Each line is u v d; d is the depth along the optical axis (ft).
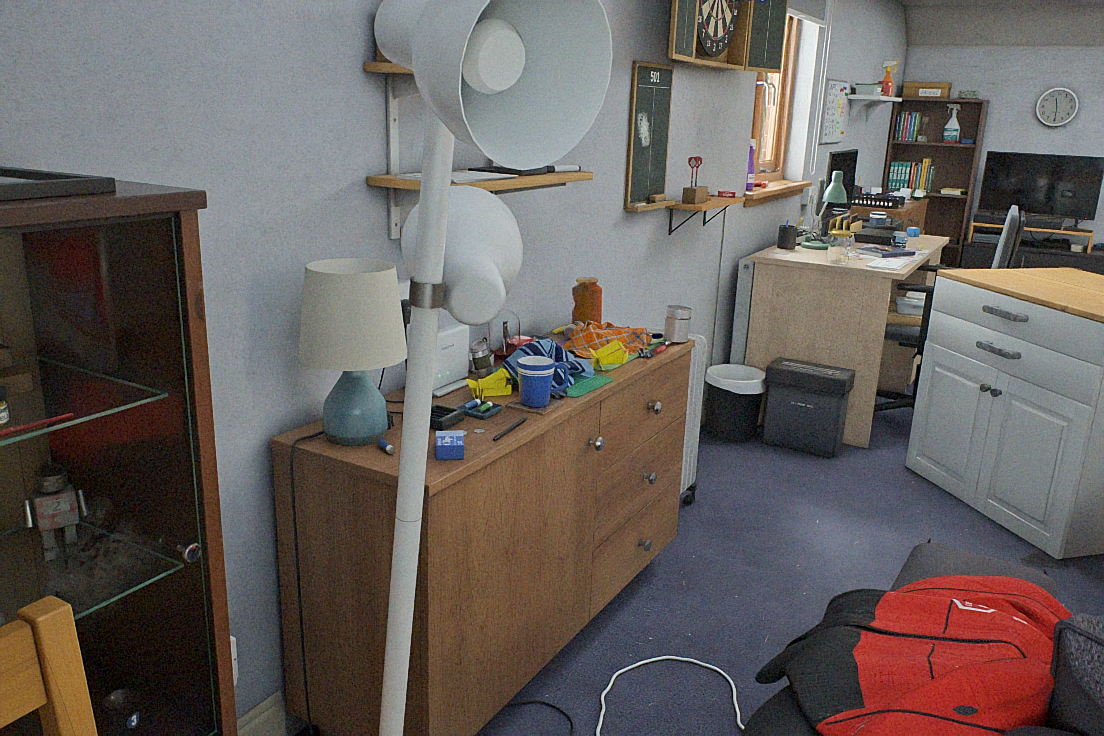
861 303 11.711
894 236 13.249
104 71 4.274
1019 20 19.445
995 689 3.546
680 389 8.189
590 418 6.635
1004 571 5.397
